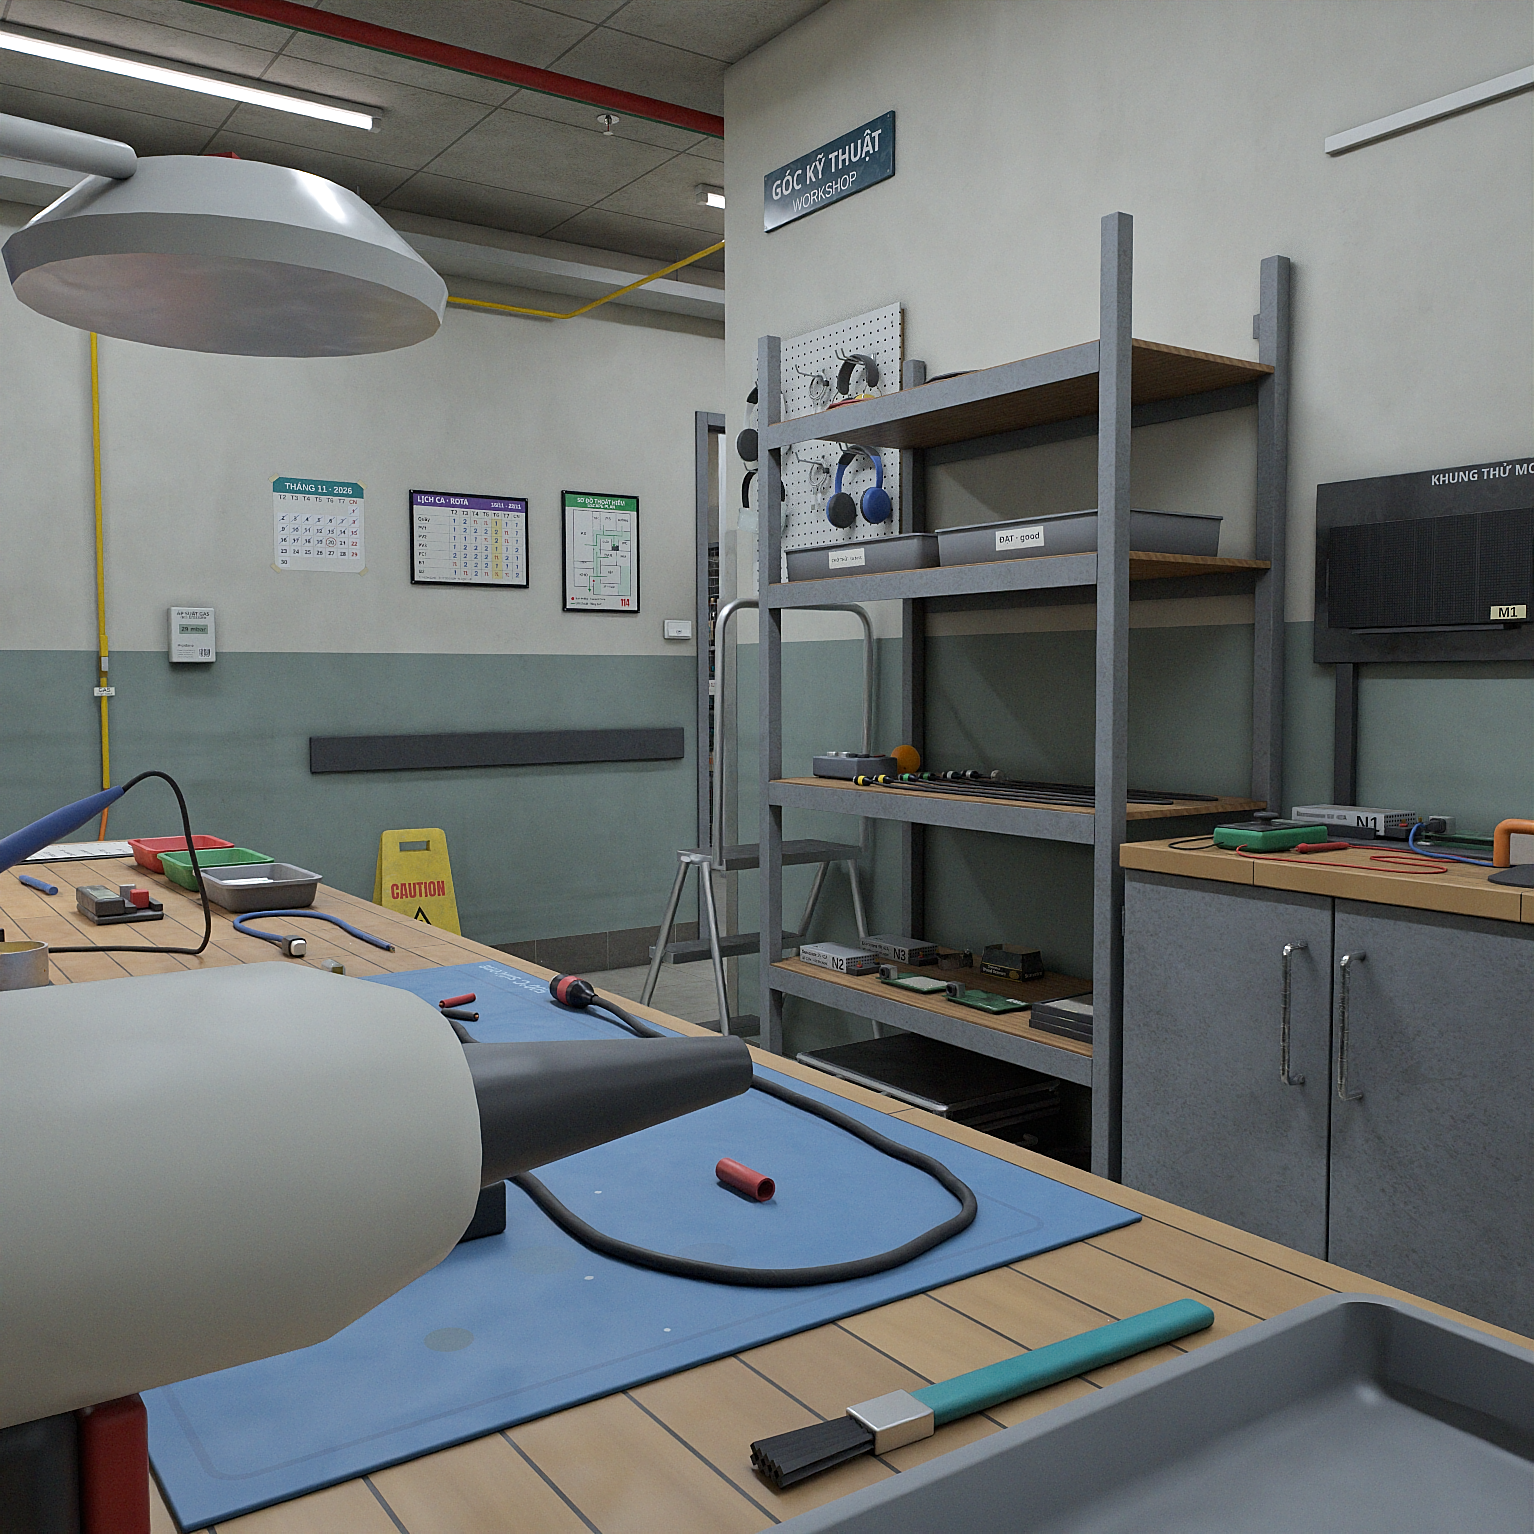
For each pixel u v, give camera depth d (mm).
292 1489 392
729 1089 327
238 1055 246
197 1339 239
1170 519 2246
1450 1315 503
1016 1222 583
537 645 5168
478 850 5072
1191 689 2543
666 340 5419
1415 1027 1743
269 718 4634
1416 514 2159
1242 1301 515
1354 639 2251
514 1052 298
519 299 5068
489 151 4272
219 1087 241
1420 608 2128
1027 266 2838
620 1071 308
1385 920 1771
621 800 5395
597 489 5279
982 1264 542
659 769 5485
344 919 1342
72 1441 248
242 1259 237
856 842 3358
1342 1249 1837
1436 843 2023
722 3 3340
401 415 4841
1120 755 2155
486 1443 420
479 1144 274
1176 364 2266
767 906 2919
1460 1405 422
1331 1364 439
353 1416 431
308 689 4702
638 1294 516
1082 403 2585
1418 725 2191
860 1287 521
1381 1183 1788
